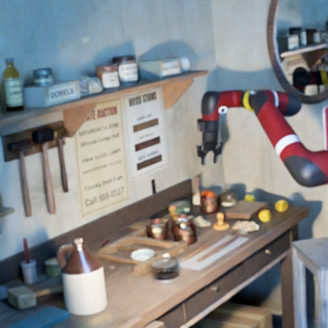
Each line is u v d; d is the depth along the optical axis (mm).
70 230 3048
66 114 2971
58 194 2990
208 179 3929
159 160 3538
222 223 3201
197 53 3777
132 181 3389
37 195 2891
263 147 3880
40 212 2910
